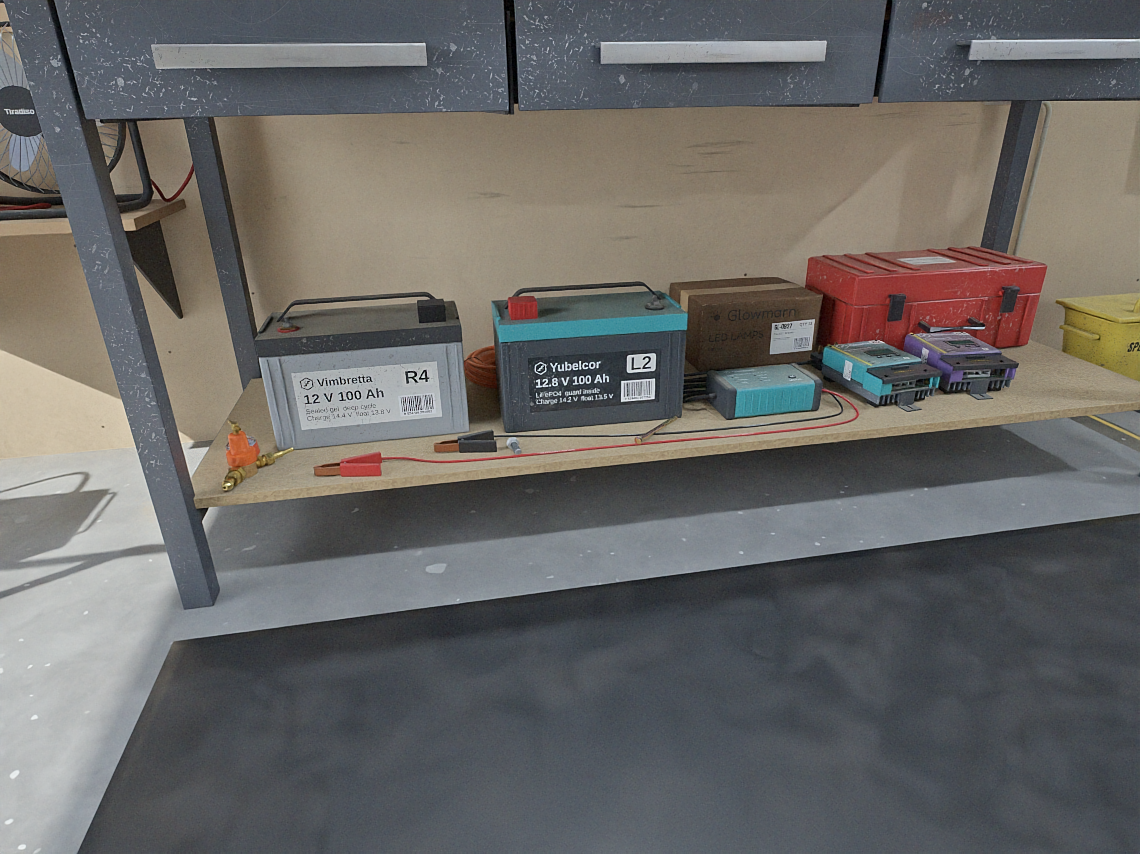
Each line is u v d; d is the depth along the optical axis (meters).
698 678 0.980
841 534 1.301
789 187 1.736
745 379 1.349
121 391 0.984
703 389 1.476
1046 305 2.012
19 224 1.204
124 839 0.779
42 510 1.429
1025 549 1.243
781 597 1.136
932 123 1.739
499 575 1.206
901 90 1.012
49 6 0.803
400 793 0.825
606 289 1.753
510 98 0.972
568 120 1.581
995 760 0.851
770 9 0.937
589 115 1.585
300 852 0.761
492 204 1.622
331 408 1.230
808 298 1.552
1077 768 0.839
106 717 0.939
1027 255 1.936
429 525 1.353
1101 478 1.472
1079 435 1.658
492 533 1.324
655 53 0.901
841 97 1.000
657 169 1.660
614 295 1.383
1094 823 0.776
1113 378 1.492
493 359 1.600
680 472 1.528
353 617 1.110
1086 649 1.018
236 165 1.495
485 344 1.751
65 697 0.972
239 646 1.054
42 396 1.606
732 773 0.841
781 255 1.803
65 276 1.518
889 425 1.299
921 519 1.342
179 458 1.059
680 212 1.711
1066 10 1.010
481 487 1.484
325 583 1.194
